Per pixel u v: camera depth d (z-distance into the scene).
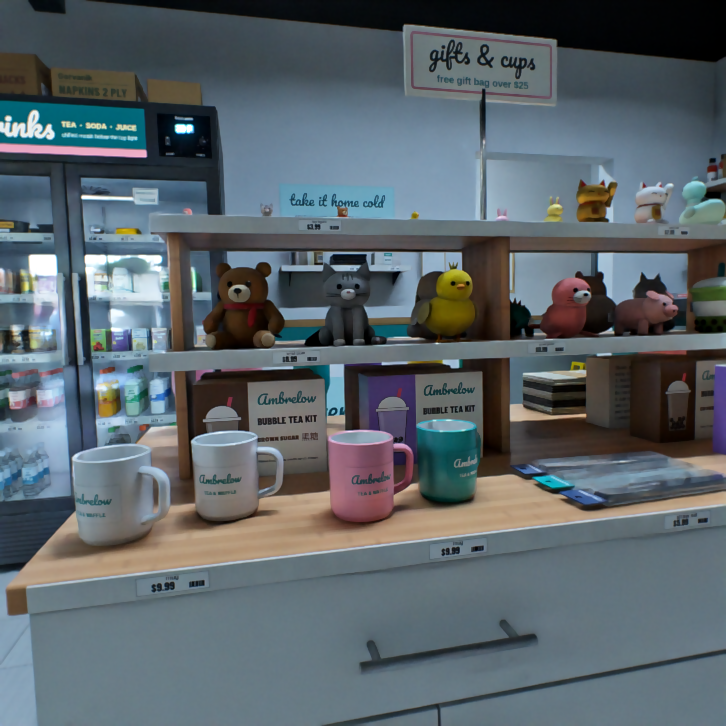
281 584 0.562
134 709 0.538
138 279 2.676
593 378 1.159
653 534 0.661
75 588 0.502
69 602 0.502
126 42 2.874
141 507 0.595
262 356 0.752
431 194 3.305
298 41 3.069
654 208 1.018
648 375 1.001
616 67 3.522
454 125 3.307
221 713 0.557
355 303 0.834
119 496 0.575
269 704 0.568
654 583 0.666
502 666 0.627
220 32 2.974
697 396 0.998
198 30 2.949
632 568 0.657
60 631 0.517
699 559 0.679
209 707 0.554
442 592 0.603
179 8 2.920
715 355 1.136
